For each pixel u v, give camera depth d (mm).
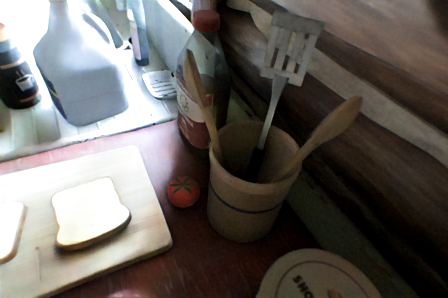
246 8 579
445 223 317
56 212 428
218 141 362
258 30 552
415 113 334
